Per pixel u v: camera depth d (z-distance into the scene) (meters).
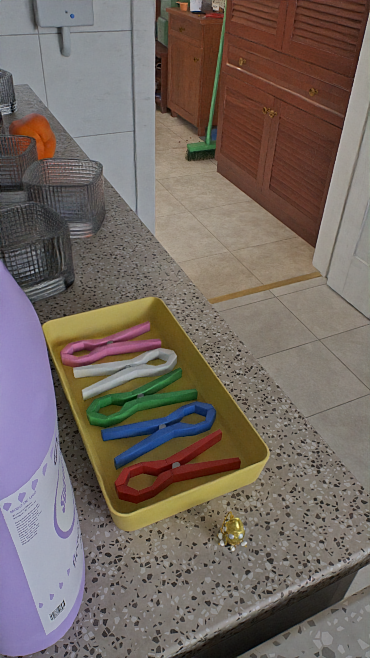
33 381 0.188
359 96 1.822
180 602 0.304
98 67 1.287
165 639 0.288
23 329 0.191
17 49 1.187
